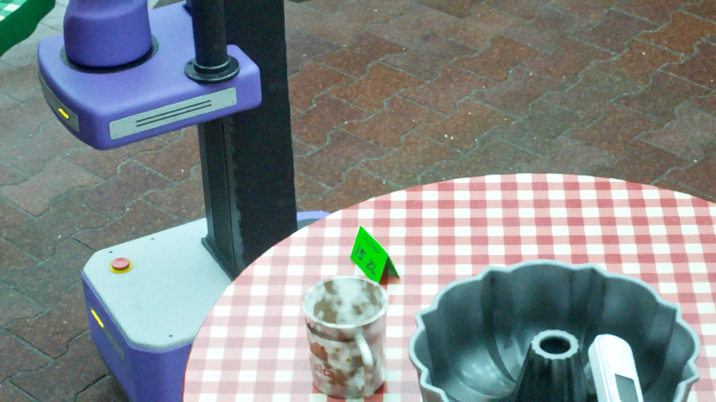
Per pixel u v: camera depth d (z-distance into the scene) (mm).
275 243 3139
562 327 1693
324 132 4079
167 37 2904
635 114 4103
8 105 4234
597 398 1635
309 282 1819
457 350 1671
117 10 2774
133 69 2817
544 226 1890
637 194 1936
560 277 1674
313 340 1634
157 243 3284
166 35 2910
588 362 1678
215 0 2714
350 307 1684
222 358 1718
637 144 3994
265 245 3131
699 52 4347
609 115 4103
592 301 1678
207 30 2738
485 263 1837
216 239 3223
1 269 3661
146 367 3056
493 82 4251
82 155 4030
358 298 1676
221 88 2796
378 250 1807
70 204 3861
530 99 4176
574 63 4316
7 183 3940
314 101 4203
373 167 3949
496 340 1695
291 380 1687
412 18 4540
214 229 3216
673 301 1771
